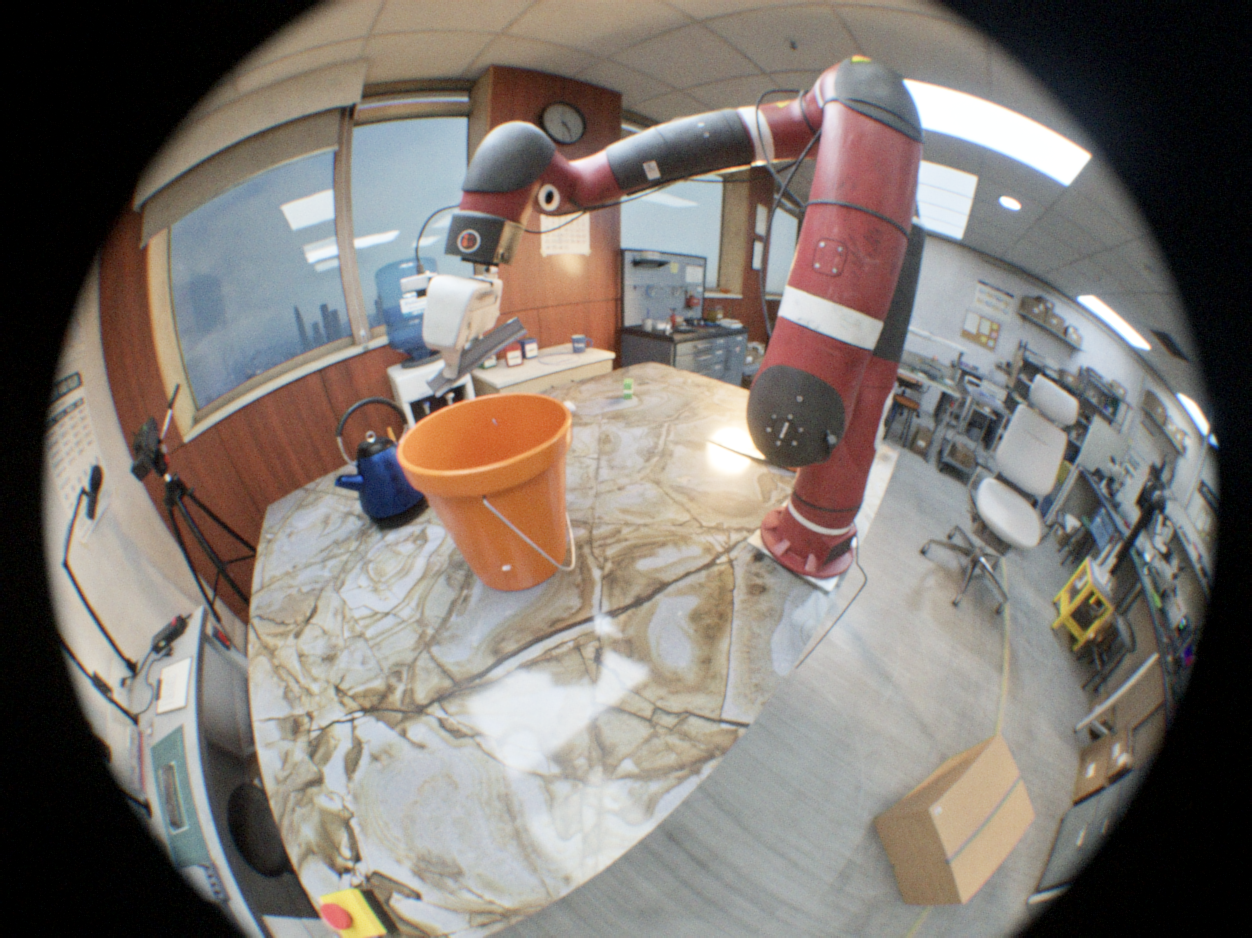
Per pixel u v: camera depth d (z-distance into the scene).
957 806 0.378
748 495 0.776
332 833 0.176
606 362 1.705
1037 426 0.966
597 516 0.713
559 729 0.371
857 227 0.183
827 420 0.304
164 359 0.373
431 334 0.276
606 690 0.419
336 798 0.223
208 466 0.731
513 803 0.286
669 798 0.301
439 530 0.668
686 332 1.983
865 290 0.213
